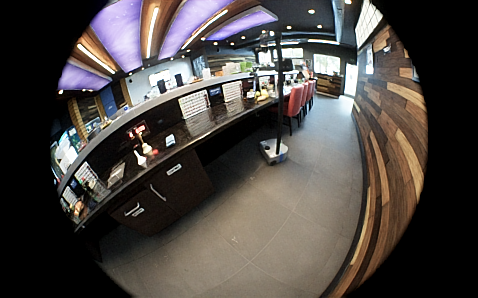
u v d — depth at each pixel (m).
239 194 1.075
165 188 0.620
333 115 2.266
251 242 0.652
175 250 0.551
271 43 5.248
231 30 2.498
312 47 4.004
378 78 0.491
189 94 0.997
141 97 4.648
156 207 0.583
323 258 0.336
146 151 0.639
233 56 5.822
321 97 3.734
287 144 1.621
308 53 4.431
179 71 5.799
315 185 0.973
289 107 1.534
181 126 0.917
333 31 1.583
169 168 0.613
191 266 0.441
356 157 1.065
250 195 1.049
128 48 1.068
